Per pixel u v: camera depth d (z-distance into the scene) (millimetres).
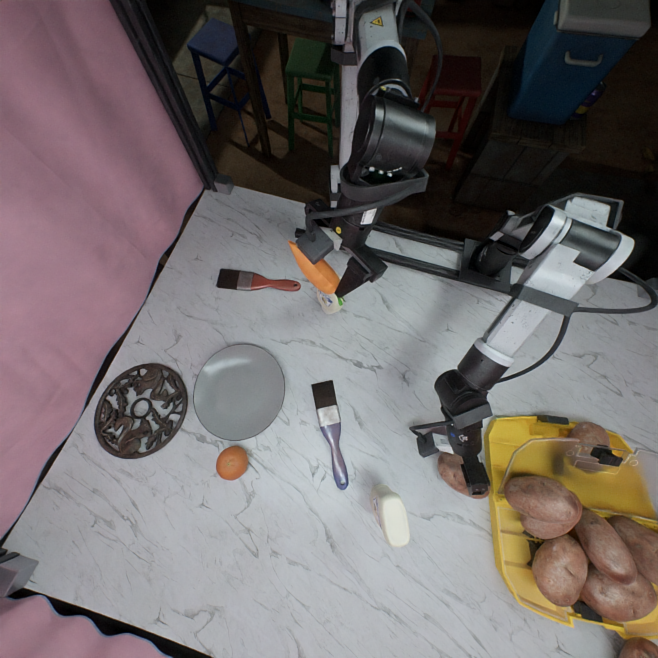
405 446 621
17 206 440
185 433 625
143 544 561
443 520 577
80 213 531
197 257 770
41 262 488
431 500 588
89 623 522
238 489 591
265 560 553
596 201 387
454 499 589
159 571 547
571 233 352
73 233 523
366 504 584
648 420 645
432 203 1797
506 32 2325
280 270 759
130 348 686
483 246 725
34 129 451
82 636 500
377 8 333
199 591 538
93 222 558
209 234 794
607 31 1101
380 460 611
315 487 593
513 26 2346
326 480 598
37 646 464
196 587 540
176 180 746
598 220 382
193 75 2142
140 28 513
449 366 679
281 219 812
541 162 1452
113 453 595
